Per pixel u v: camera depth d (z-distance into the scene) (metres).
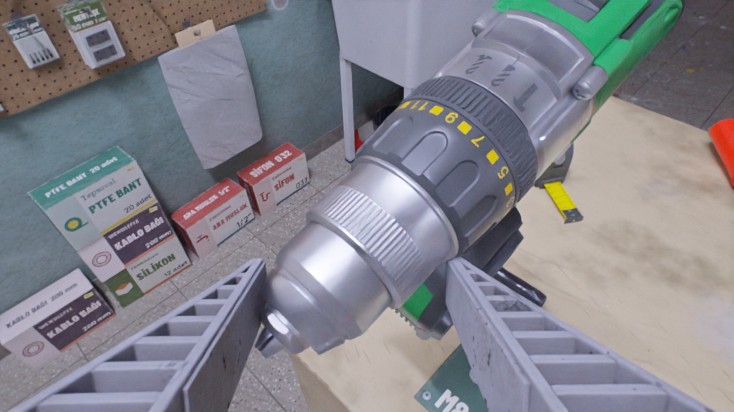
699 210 0.589
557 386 0.085
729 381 0.442
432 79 0.167
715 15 2.864
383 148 0.150
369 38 1.528
